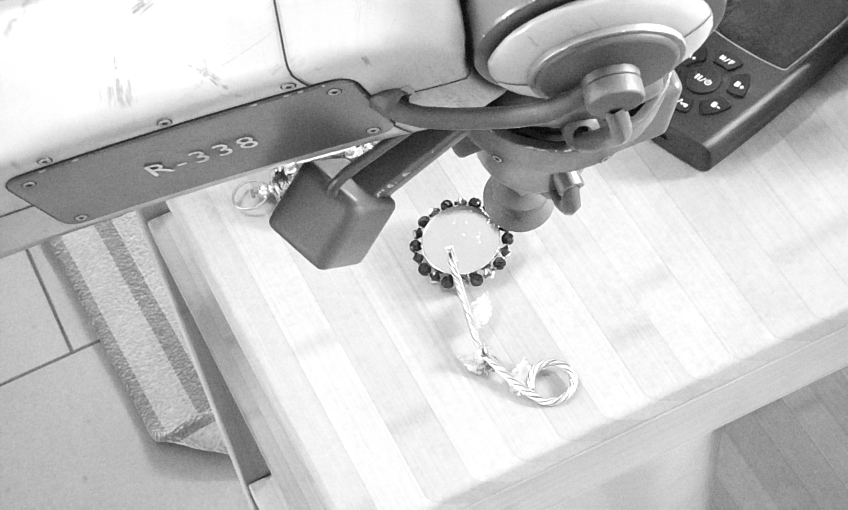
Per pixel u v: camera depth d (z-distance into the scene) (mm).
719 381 845
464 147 651
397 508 818
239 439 1561
